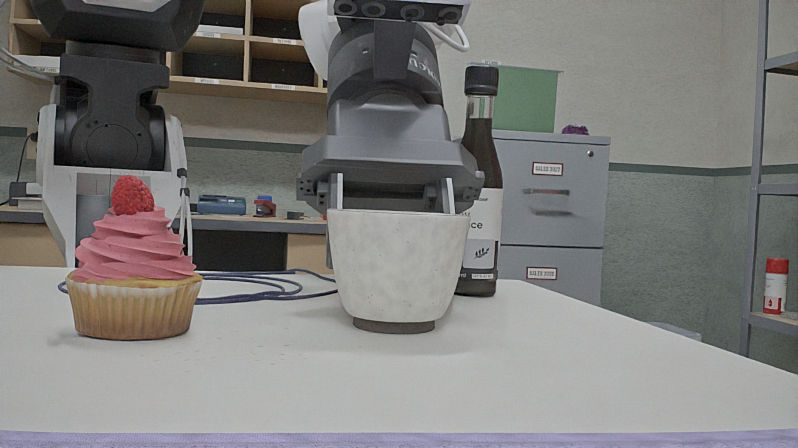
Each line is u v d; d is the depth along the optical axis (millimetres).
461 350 356
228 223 2005
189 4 899
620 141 2910
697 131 2967
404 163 458
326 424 230
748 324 2183
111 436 198
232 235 2556
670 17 2921
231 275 621
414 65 504
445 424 236
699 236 2992
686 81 2947
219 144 2636
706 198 2989
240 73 2628
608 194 2912
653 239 2956
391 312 381
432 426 233
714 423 251
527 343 383
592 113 2883
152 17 873
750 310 2220
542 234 2174
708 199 2991
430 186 474
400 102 495
